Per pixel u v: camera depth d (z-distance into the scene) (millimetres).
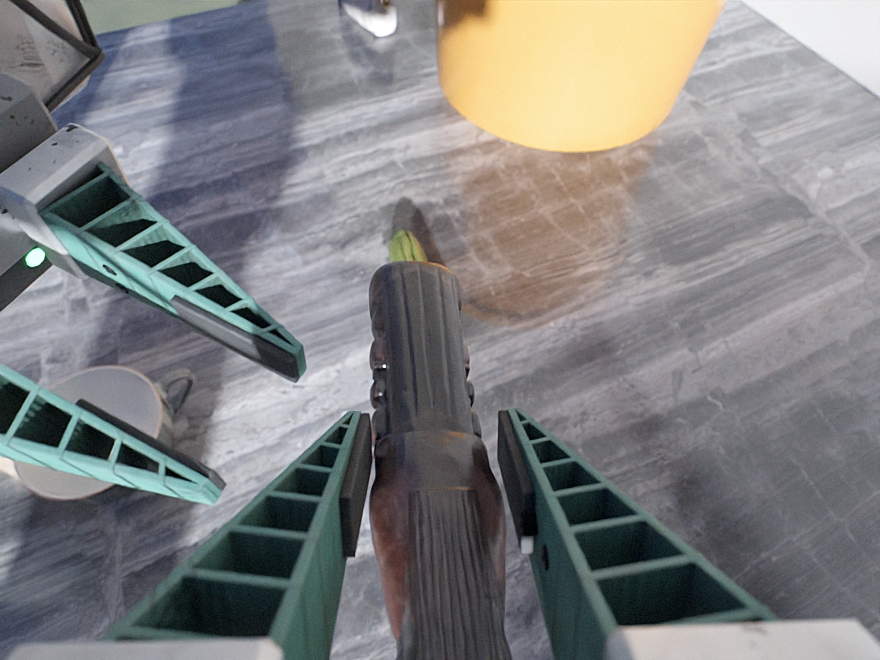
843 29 683
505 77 548
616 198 567
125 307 481
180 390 412
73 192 119
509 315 485
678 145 615
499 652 84
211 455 411
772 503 399
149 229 120
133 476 97
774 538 386
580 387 448
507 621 355
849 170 599
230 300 126
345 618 354
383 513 100
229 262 511
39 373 445
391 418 115
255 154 593
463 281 504
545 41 497
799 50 727
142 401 412
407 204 556
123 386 405
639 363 461
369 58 695
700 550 381
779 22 754
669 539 68
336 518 83
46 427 104
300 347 116
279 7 758
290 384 444
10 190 113
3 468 402
